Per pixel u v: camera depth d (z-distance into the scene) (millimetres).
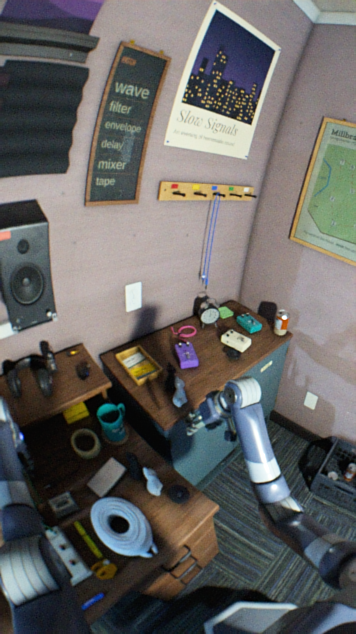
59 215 529
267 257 1480
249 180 1316
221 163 1100
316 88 1239
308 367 1514
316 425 1581
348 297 1360
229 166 1152
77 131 494
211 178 1082
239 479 1199
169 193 893
